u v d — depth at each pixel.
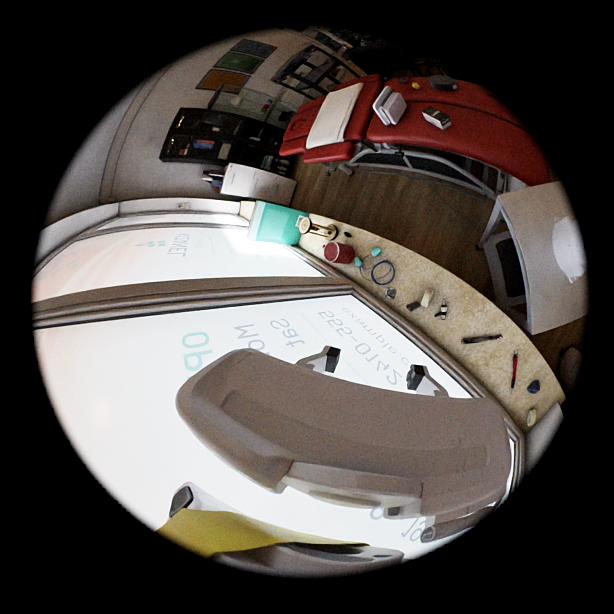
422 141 0.340
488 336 0.259
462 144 0.206
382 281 0.533
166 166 1.050
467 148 0.201
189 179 1.411
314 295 0.451
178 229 0.712
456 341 0.342
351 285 0.581
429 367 0.323
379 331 0.407
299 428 0.057
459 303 0.335
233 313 0.296
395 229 1.098
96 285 0.153
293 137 0.930
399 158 0.708
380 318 0.478
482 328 0.277
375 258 0.543
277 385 0.080
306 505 0.068
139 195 1.014
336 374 0.247
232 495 0.060
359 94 0.394
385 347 0.351
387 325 0.452
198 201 1.400
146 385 0.113
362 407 0.067
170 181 1.239
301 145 0.883
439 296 0.384
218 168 1.567
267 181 1.718
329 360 0.126
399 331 0.435
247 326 0.280
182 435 0.093
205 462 0.081
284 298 0.390
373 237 0.537
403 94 0.227
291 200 2.116
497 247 0.409
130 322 0.164
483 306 0.274
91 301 0.104
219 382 0.072
